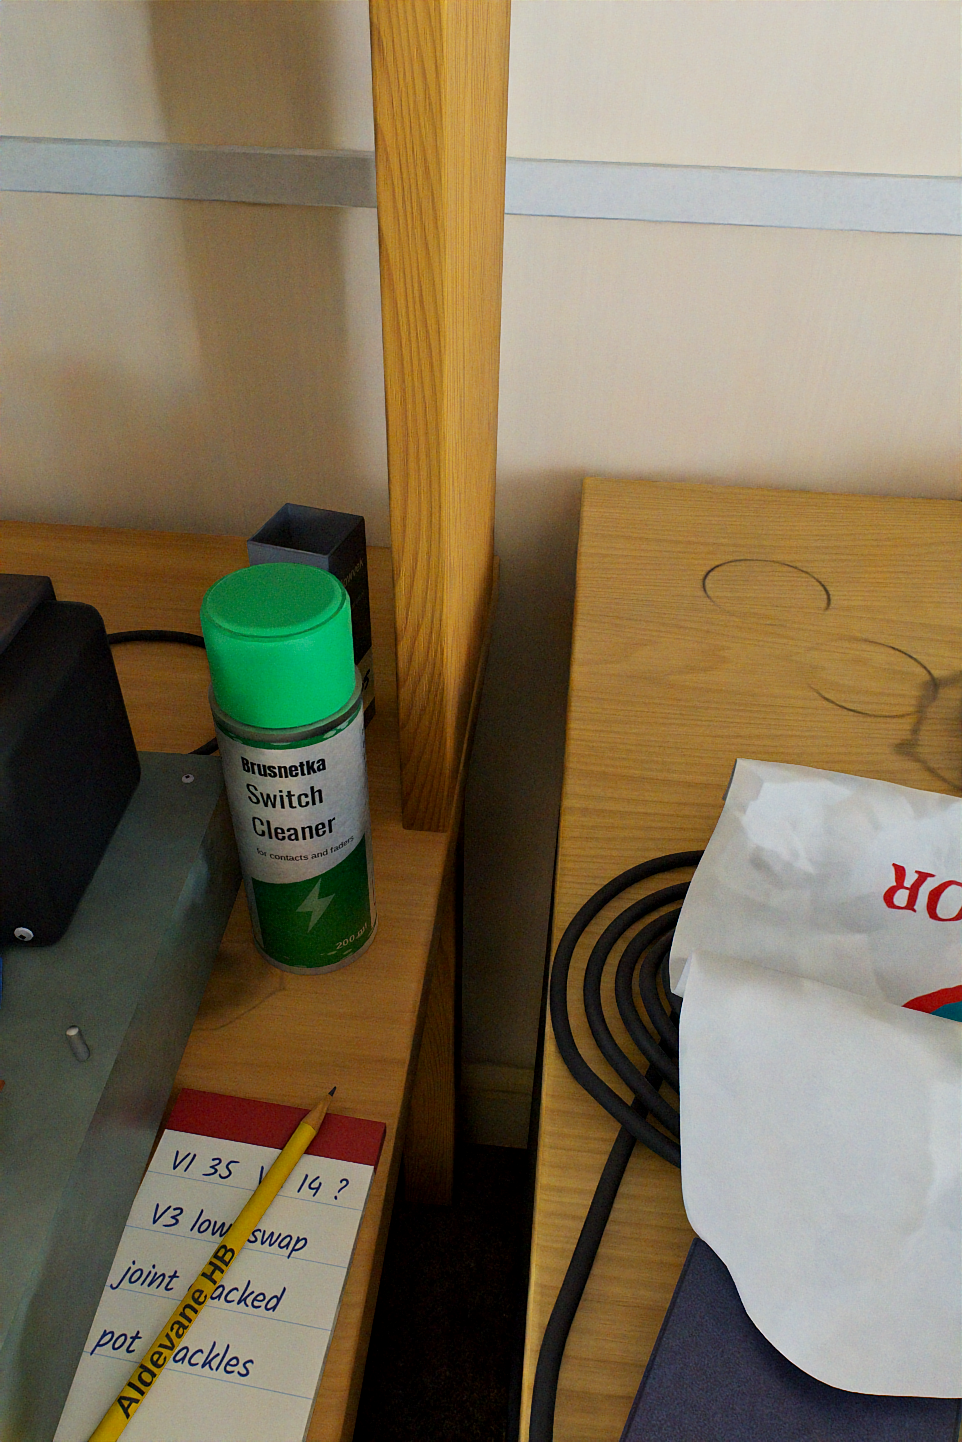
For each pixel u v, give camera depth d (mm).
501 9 416
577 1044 324
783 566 560
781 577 551
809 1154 227
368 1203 344
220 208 589
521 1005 1036
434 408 349
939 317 584
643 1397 229
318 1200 338
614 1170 287
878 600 535
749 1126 235
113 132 570
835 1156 225
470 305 393
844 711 461
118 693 369
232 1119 359
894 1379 224
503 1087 1106
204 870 385
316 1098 373
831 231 562
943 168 538
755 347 606
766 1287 234
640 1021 321
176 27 535
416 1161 1068
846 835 333
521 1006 1037
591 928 361
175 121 563
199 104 556
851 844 333
